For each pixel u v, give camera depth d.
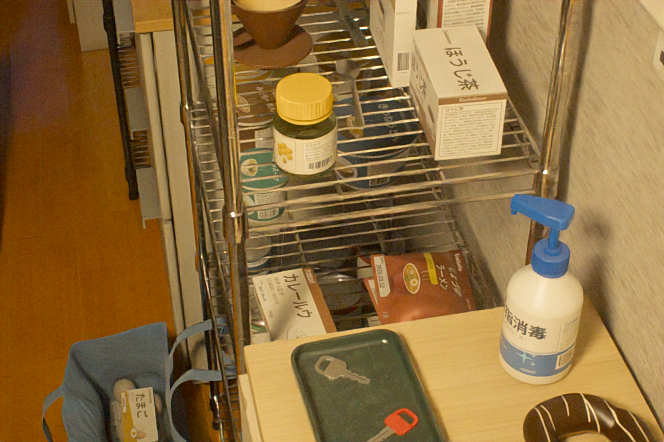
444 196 1.643
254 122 1.593
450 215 1.630
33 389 2.373
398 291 1.409
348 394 1.109
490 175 1.209
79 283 2.611
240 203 1.155
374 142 1.609
